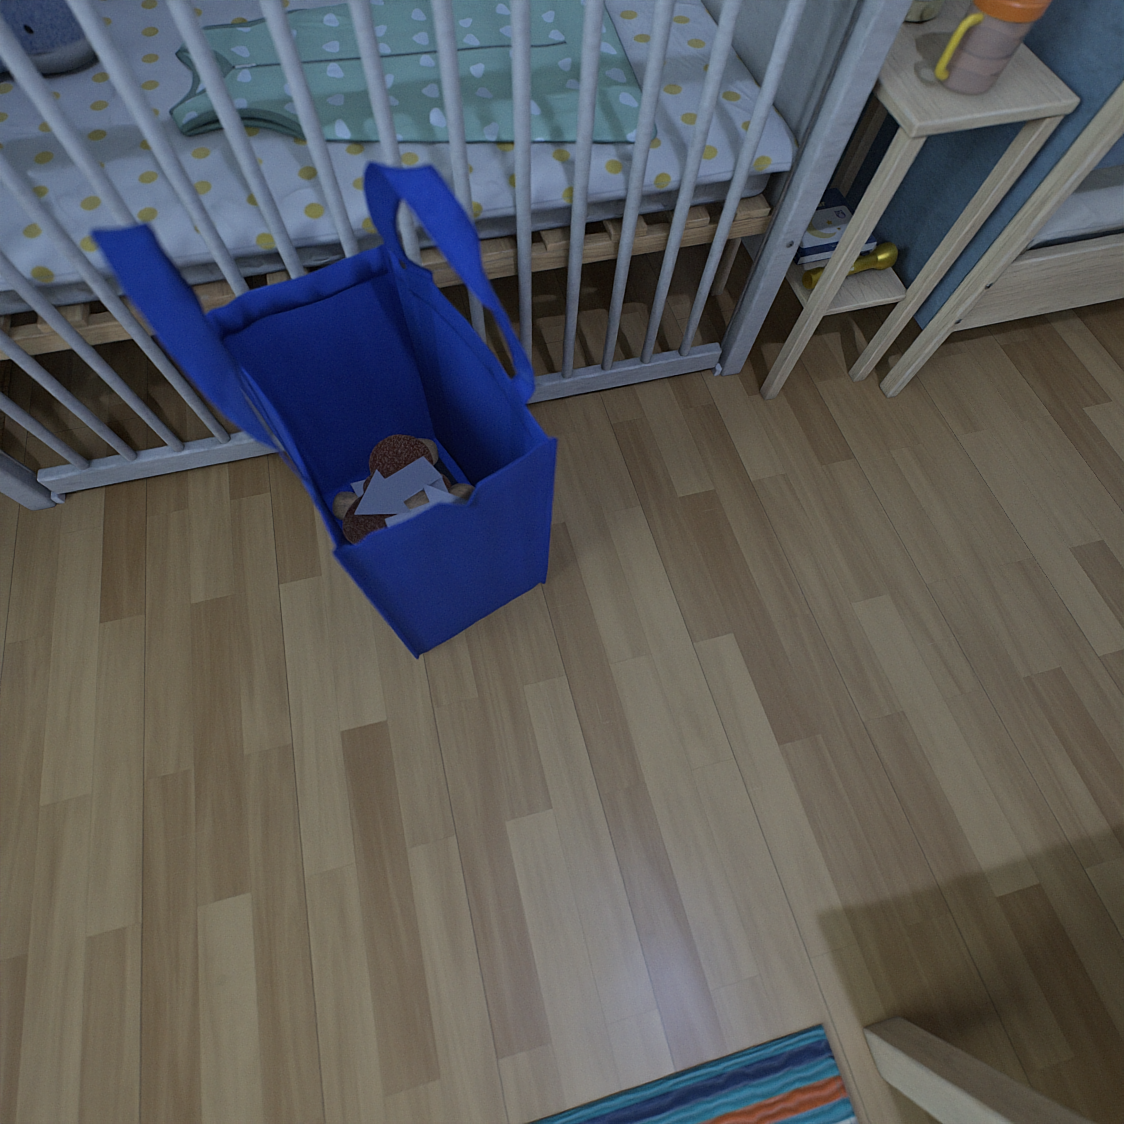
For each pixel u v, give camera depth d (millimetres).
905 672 857
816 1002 694
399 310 732
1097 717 835
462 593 741
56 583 888
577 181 679
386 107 562
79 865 738
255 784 780
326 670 843
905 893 741
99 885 729
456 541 601
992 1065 673
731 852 757
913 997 697
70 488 919
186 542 920
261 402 626
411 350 797
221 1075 657
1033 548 942
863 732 821
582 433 1017
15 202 663
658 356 1006
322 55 766
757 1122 644
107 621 866
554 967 703
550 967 703
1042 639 881
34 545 913
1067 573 925
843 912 732
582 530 941
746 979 702
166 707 818
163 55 788
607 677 846
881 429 1032
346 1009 683
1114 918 734
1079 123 675
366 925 717
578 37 792
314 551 918
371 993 690
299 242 681
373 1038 673
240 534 927
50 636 855
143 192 673
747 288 920
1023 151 700
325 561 911
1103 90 646
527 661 853
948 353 1105
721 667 855
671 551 929
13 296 678
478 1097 653
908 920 730
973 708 837
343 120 713
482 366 633
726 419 1034
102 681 831
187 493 955
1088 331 1134
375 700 827
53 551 909
